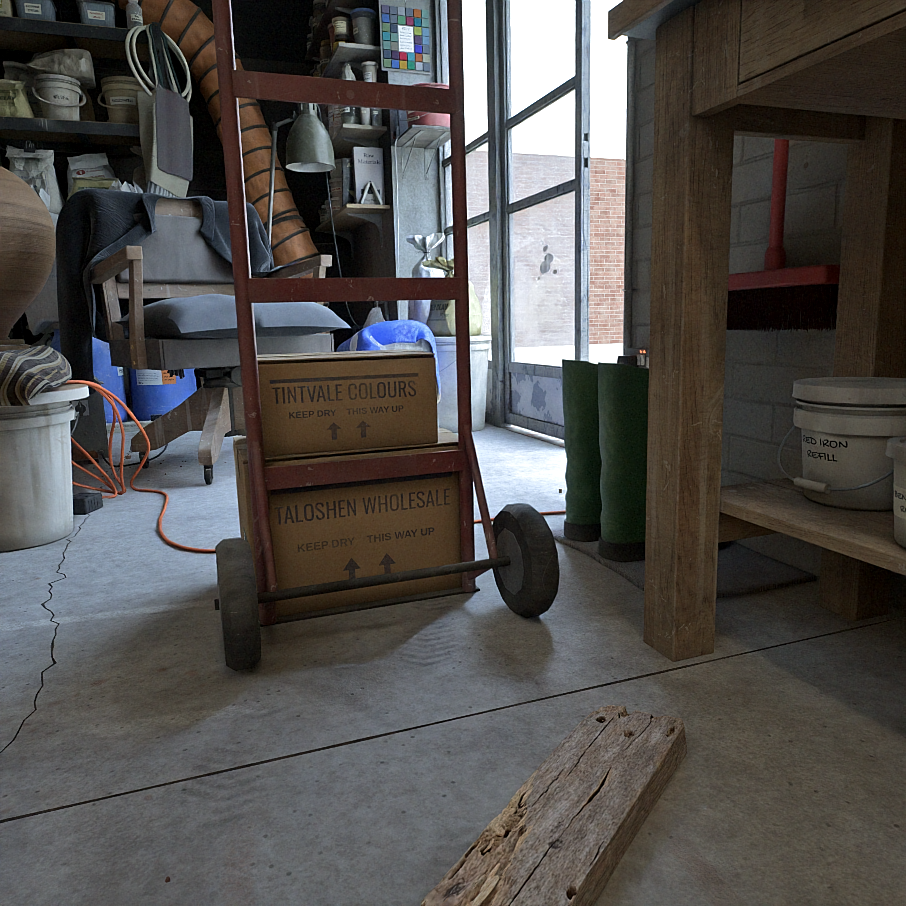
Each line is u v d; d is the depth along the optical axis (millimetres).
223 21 965
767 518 881
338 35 3520
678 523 936
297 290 1054
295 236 3881
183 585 1314
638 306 1705
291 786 731
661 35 881
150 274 2407
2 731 847
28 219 2342
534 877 554
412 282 1112
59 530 1613
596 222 12494
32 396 1430
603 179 12414
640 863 615
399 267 3627
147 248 2405
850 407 855
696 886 589
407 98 1067
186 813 694
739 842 636
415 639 1063
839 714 834
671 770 723
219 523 1725
